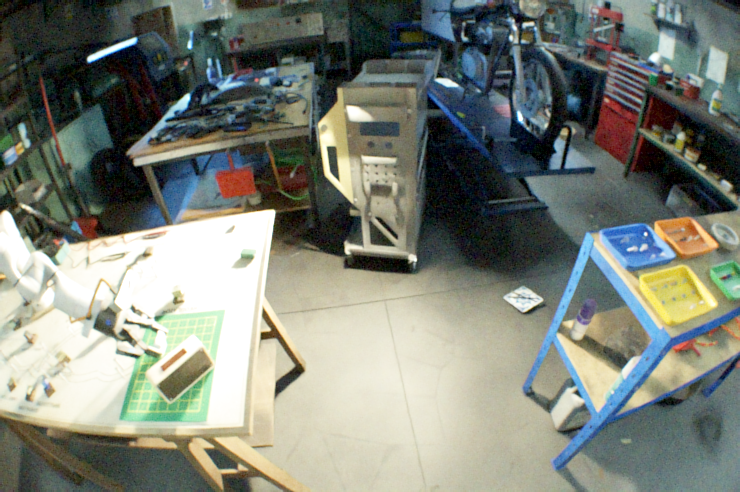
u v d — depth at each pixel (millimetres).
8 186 2072
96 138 2773
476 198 2631
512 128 2251
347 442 1359
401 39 5823
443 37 4405
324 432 1394
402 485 1214
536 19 1887
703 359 998
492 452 1288
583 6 3519
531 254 2178
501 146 2180
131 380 693
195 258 1022
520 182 2846
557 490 1129
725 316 686
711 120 1780
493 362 1616
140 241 1106
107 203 3003
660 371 1002
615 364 1053
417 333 1773
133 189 2874
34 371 680
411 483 1218
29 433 750
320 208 2667
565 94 1710
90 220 2464
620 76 2828
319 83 4578
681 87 2121
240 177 2101
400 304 1924
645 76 2528
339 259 2222
